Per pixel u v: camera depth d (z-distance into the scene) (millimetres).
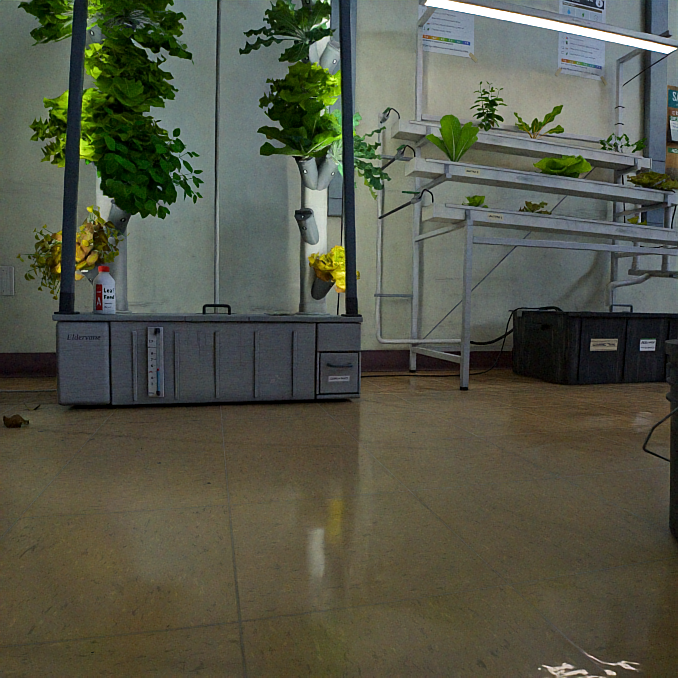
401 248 2439
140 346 1486
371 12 2327
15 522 703
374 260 2410
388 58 2362
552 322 2141
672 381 684
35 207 2041
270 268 2293
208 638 468
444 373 2402
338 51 1702
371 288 2416
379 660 443
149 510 761
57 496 805
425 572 596
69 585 549
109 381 1476
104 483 870
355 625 493
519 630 486
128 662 431
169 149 1655
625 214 2584
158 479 898
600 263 2724
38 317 2072
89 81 2058
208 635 473
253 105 2227
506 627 490
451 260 2507
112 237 1638
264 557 627
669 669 426
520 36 2521
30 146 2021
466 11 2126
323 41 1762
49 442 1114
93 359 1453
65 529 687
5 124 1992
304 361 1610
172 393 1517
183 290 2208
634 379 2161
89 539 661
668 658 440
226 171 2218
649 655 445
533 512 775
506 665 436
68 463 972
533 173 2170
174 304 2202
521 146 2362
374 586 564
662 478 931
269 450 1093
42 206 2048
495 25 2484
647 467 998
